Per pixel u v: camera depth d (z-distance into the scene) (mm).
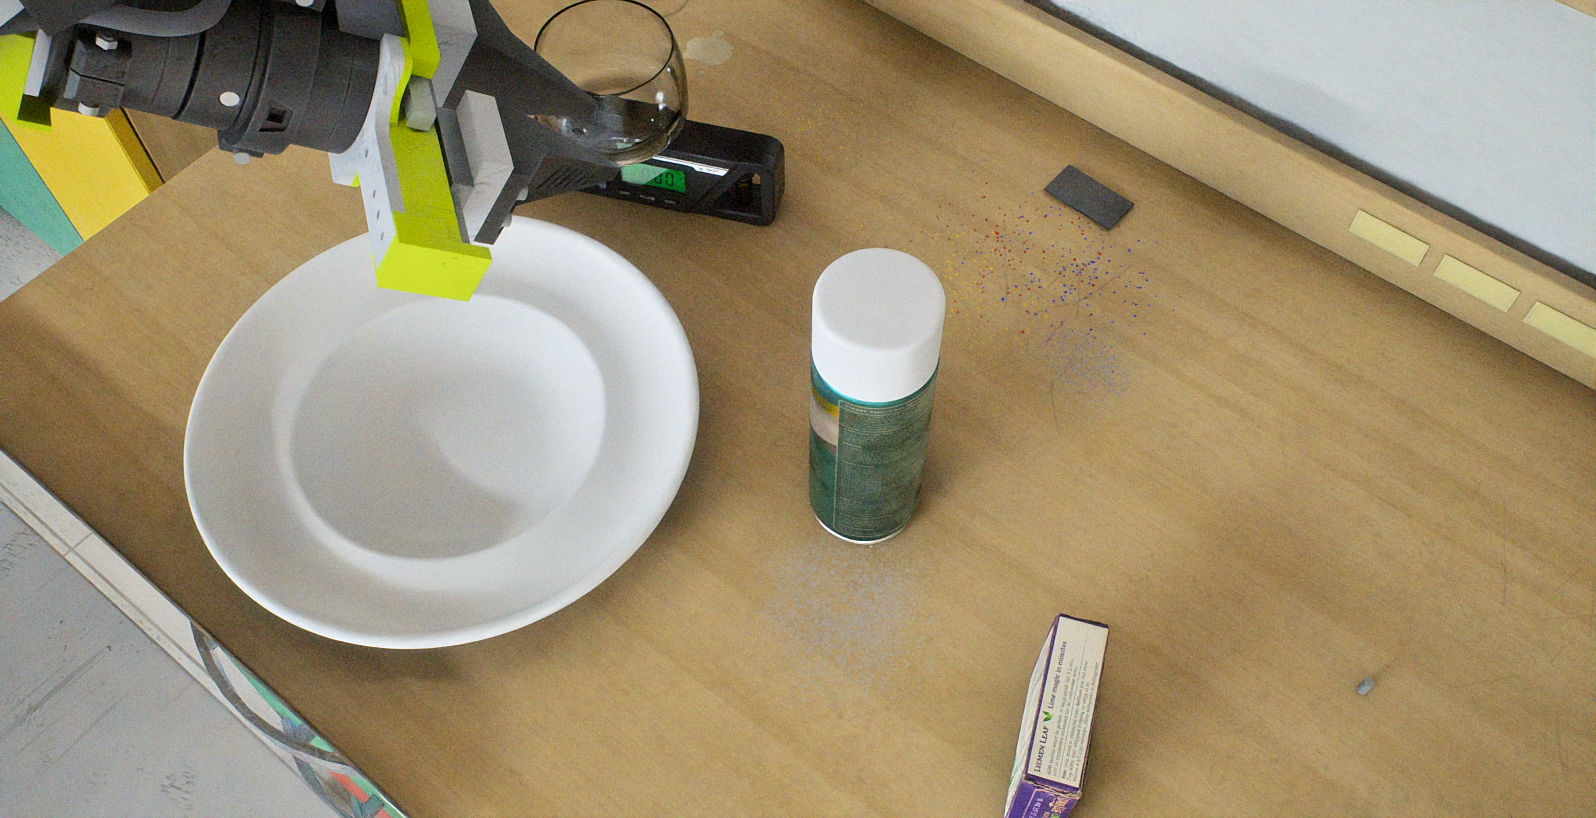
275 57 462
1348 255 880
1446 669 738
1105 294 871
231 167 932
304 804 670
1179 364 842
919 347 627
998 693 732
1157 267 882
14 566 739
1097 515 788
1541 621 752
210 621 757
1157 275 879
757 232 900
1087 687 657
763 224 899
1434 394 830
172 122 1357
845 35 996
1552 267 822
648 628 753
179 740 688
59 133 1450
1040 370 841
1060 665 663
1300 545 777
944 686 734
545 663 743
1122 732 720
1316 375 837
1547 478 799
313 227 904
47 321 865
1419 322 858
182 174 929
